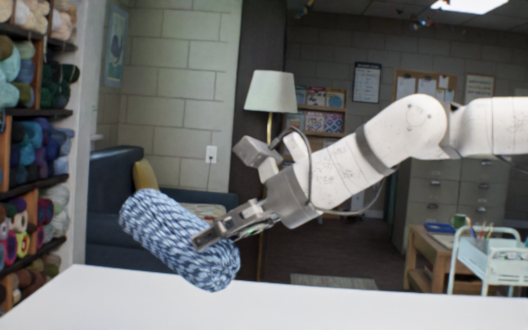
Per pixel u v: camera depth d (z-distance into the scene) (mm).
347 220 7421
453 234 4147
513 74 7625
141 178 3855
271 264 4972
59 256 2675
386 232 6798
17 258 2279
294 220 829
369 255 5570
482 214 5618
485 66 7629
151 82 4400
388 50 7650
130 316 1190
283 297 1413
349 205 7453
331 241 6087
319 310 1335
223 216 803
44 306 1187
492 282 2126
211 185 4440
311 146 7569
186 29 4369
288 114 7614
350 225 7088
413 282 4261
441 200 5619
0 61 2039
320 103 7634
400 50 7644
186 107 4406
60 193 2648
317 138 7581
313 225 6909
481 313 1372
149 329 1130
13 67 2078
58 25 2411
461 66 7637
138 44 4384
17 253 2247
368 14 7525
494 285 3722
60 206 2611
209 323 1196
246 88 4407
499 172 5588
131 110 4418
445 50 7629
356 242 6125
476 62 7628
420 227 4422
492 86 7632
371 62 7664
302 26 7657
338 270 4936
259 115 4418
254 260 4489
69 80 2651
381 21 7625
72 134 2688
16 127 2093
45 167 2423
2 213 2020
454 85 7643
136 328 1128
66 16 2479
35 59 2283
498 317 1346
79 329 1088
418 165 5603
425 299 1469
